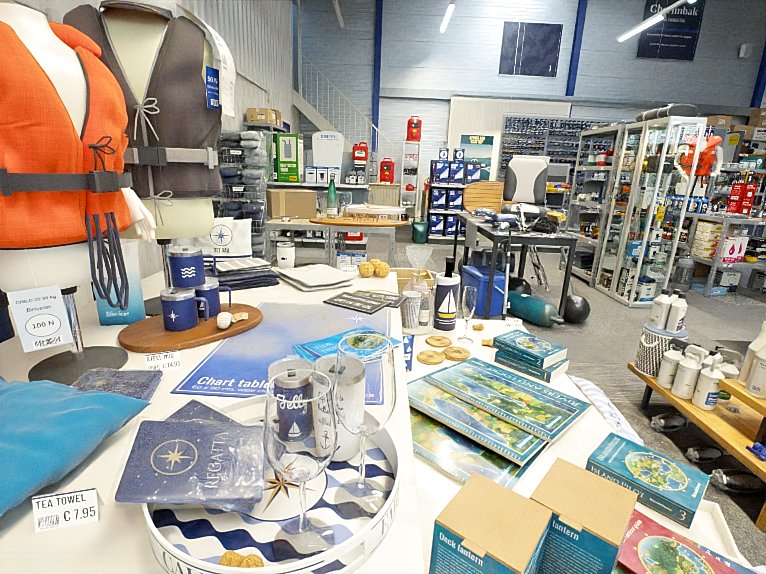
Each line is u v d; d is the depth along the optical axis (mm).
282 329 1124
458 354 1465
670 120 3370
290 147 5807
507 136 8614
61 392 617
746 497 1532
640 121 3866
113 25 964
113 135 767
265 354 969
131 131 1007
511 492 584
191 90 1029
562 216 3402
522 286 3648
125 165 1029
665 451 1797
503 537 509
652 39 9677
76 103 716
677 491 801
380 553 474
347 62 10033
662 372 1944
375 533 465
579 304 3264
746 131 9474
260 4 6868
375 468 608
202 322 1105
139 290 1113
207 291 1111
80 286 3083
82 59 740
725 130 8472
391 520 506
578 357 2740
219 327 1048
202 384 824
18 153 635
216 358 938
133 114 988
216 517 509
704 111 10025
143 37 981
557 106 9992
